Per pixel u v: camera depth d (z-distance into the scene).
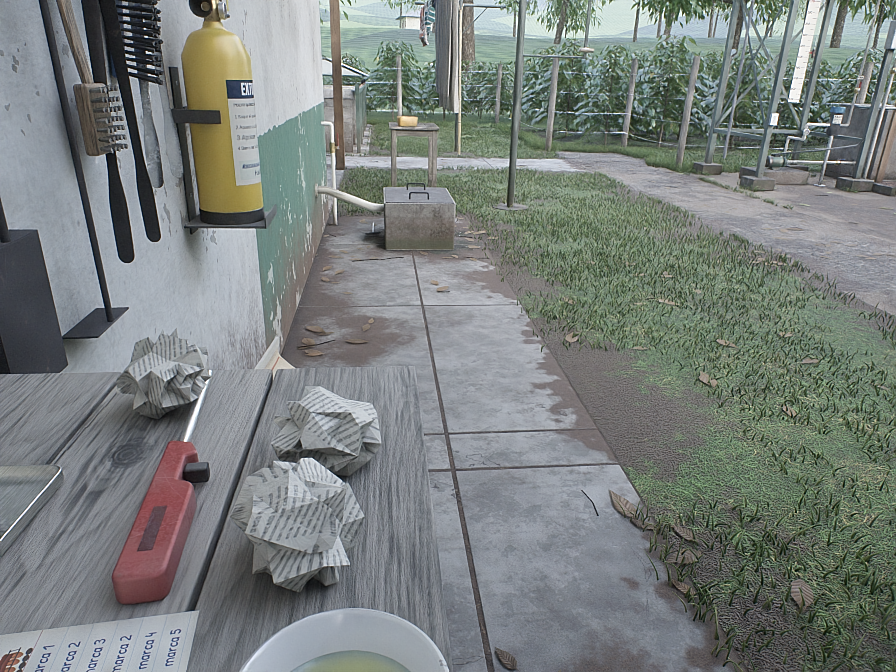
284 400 0.562
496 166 7.642
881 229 5.119
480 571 1.454
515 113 5.207
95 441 0.492
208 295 1.485
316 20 4.202
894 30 6.307
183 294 1.298
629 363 2.548
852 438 2.054
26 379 0.585
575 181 6.966
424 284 3.424
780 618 1.353
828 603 1.377
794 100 6.550
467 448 1.932
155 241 1.050
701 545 1.559
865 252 4.375
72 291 0.832
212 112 1.217
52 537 0.391
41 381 0.582
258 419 0.548
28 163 0.733
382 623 0.291
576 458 1.898
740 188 6.646
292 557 0.340
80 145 0.861
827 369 2.550
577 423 2.092
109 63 0.958
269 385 0.604
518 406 2.187
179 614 0.339
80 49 0.801
